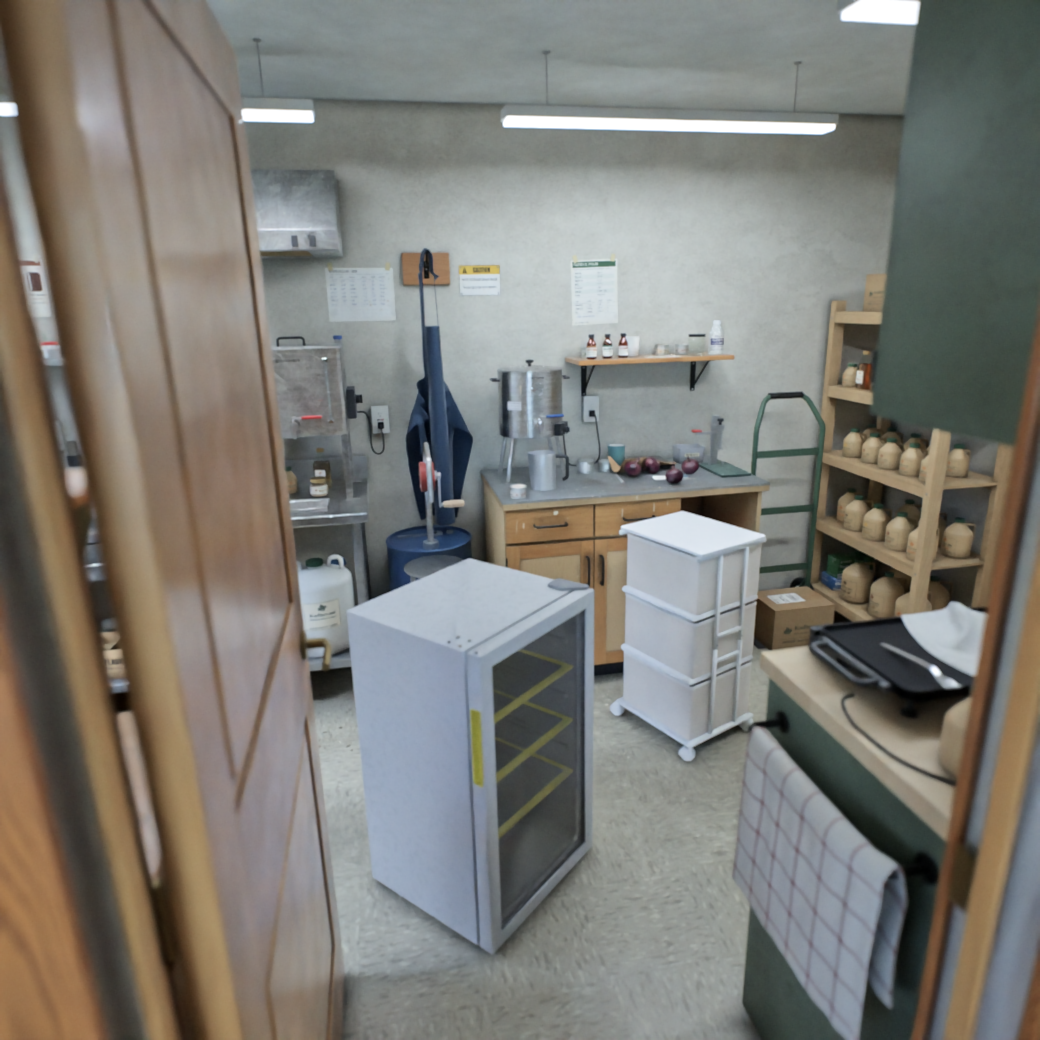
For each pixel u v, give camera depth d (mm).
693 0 1994
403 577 3113
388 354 3189
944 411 973
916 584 3081
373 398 3229
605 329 3349
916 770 1116
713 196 3279
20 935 523
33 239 2809
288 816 1165
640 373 3441
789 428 3676
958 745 1081
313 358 2766
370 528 3390
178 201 786
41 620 551
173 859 690
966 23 890
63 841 558
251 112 2232
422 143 2985
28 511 502
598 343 3361
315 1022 1298
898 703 1300
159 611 622
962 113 906
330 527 3351
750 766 1407
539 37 2248
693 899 2040
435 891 1944
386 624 1793
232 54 1209
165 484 648
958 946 913
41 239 531
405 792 1916
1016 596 788
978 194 892
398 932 1954
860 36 2302
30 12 493
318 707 3057
